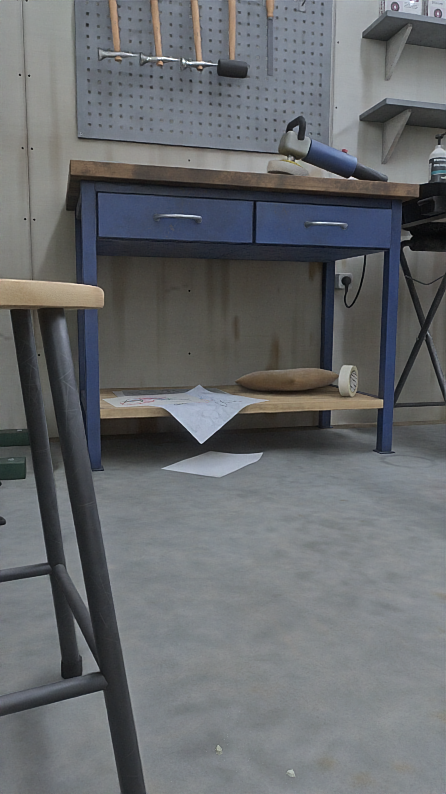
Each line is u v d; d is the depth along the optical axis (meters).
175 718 0.735
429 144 2.668
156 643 0.902
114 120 2.298
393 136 2.521
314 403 2.063
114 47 2.205
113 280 2.389
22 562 1.193
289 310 2.598
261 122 2.445
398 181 2.652
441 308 2.791
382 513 1.503
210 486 1.730
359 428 2.636
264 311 2.569
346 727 0.720
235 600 1.039
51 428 2.401
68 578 0.728
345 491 1.689
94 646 0.581
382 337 2.126
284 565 1.186
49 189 2.284
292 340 2.619
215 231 1.883
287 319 2.601
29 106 2.229
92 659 0.859
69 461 0.516
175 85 2.339
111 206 1.792
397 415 2.803
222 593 1.065
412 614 0.994
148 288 2.429
